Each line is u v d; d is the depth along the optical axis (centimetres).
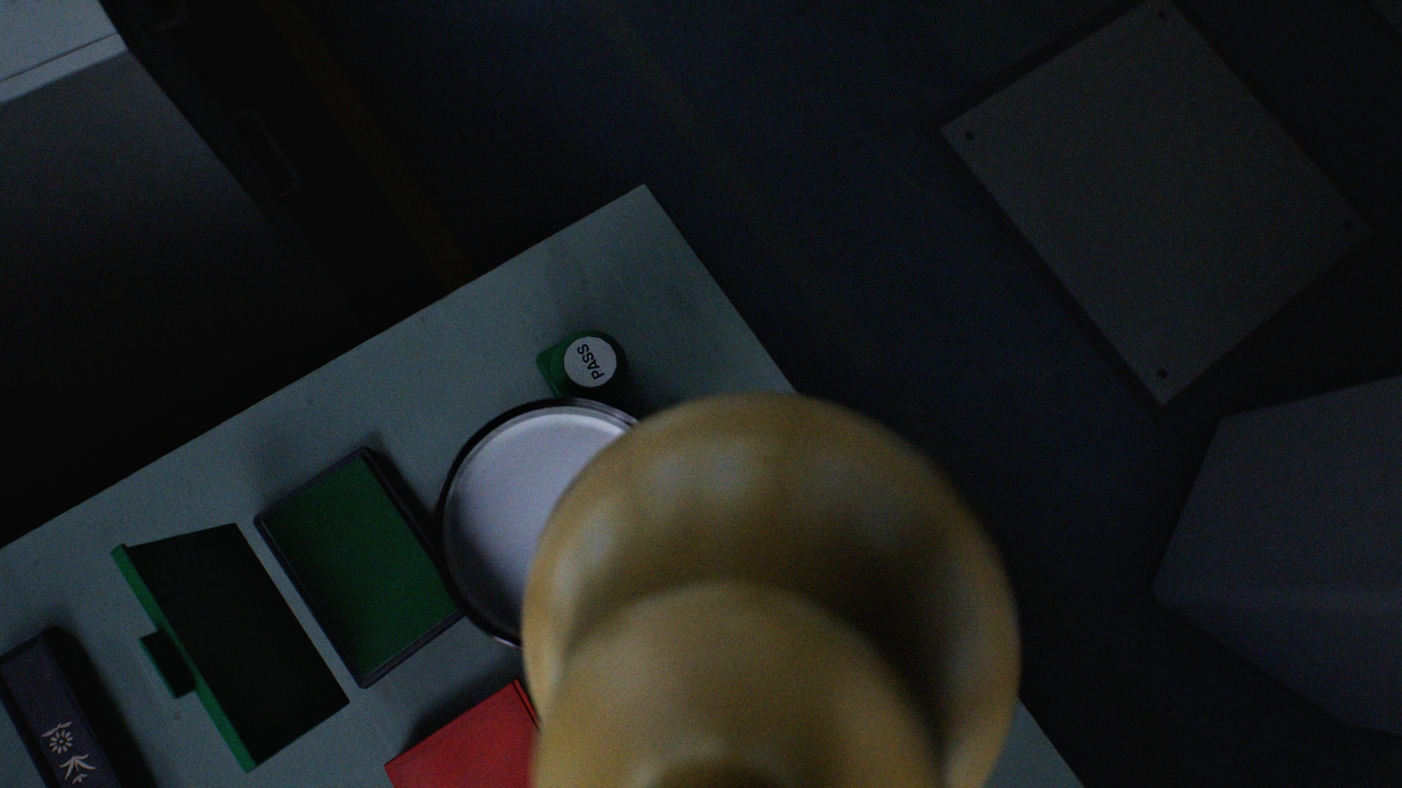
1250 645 115.5
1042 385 130.4
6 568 33.0
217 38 126.7
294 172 97.3
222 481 35.0
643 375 38.9
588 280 39.8
